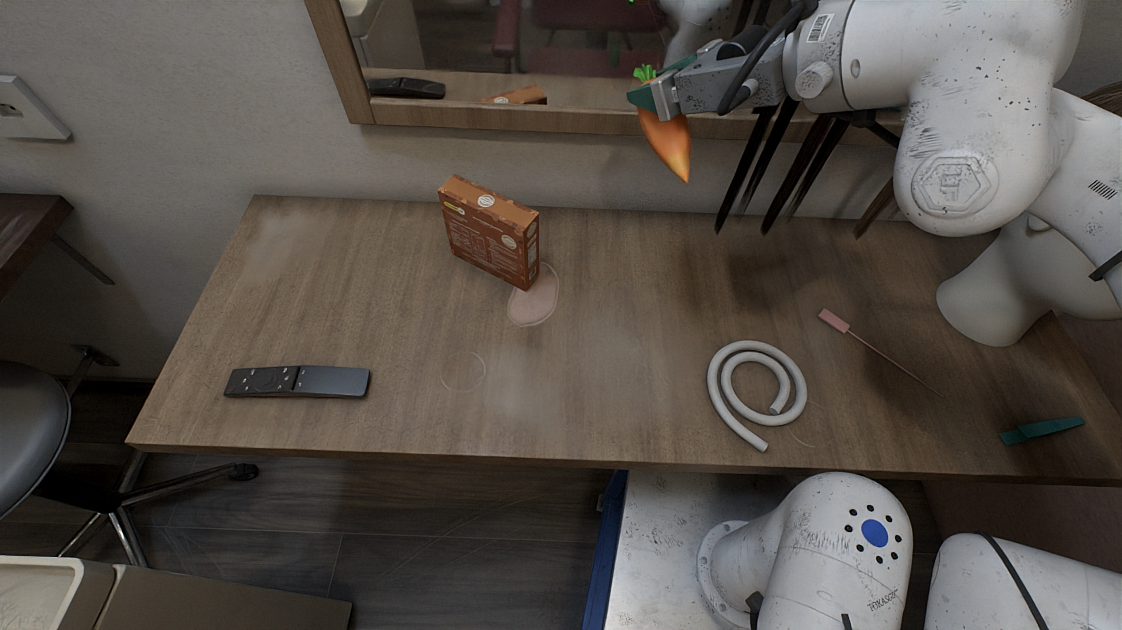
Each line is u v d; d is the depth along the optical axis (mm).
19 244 750
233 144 714
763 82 361
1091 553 942
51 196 806
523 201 792
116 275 994
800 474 598
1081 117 323
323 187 779
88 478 1320
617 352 654
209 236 886
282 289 694
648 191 767
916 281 735
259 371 608
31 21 575
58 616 444
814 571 394
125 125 692
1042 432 587
